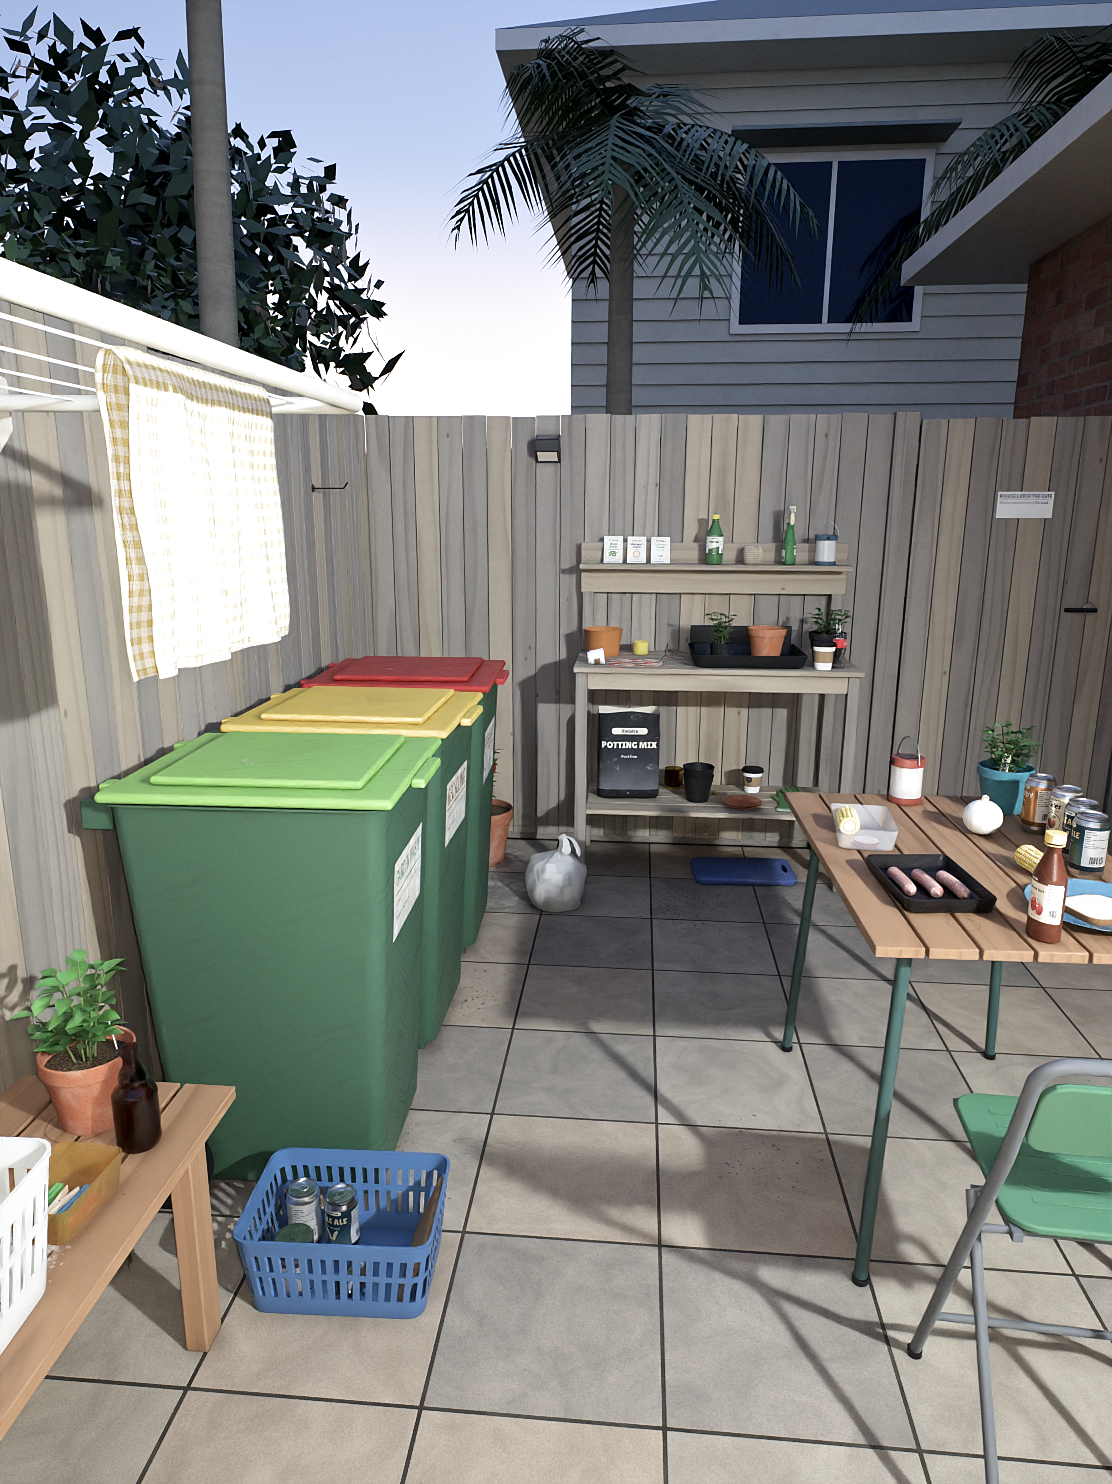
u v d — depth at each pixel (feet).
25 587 5.908
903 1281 6.160
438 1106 7.922
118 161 27.179
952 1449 5.072
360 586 13.006
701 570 12.906
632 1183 7.033
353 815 6.005
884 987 9.897
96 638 6.695
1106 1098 3.870
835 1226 6.624
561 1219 6.679
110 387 3.202
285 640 10.278
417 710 8.188
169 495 3.421
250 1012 6.471
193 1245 5.459
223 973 6.400
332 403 4.261
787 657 11.735
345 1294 5.819
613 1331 5.781
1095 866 6.368
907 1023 9.214
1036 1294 6.065
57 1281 4.286
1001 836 7.257
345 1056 6.517
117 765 7.005
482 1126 7.673
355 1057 6.513
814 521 12.802
